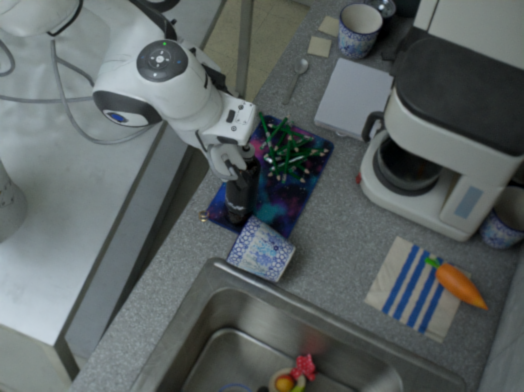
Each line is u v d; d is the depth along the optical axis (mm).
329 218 1328
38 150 1418
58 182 1367
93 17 1652
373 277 1246
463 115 1084
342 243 1293
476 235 1287
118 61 1008
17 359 1851
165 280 1264
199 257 1290
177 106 959
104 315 1821
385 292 1226
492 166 1088
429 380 1119
